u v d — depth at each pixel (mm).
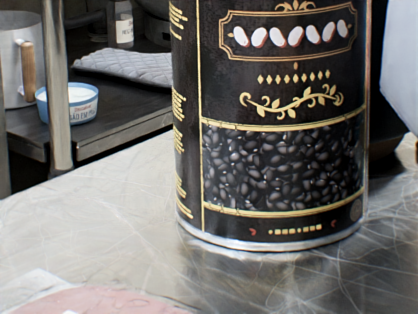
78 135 2122
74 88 2247
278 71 494
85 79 2411
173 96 536
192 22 505
